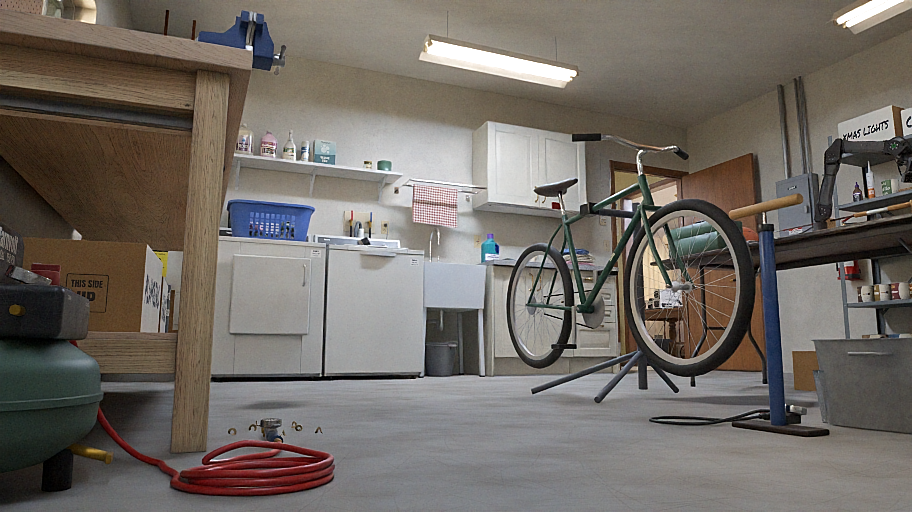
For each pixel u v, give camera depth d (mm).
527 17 4474
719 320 5983
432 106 5524
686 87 5660
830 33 4641
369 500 873
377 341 4247
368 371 4193
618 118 6362
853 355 1627
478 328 4794
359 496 897
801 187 5241
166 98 1350
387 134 5315
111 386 3283
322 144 4895
